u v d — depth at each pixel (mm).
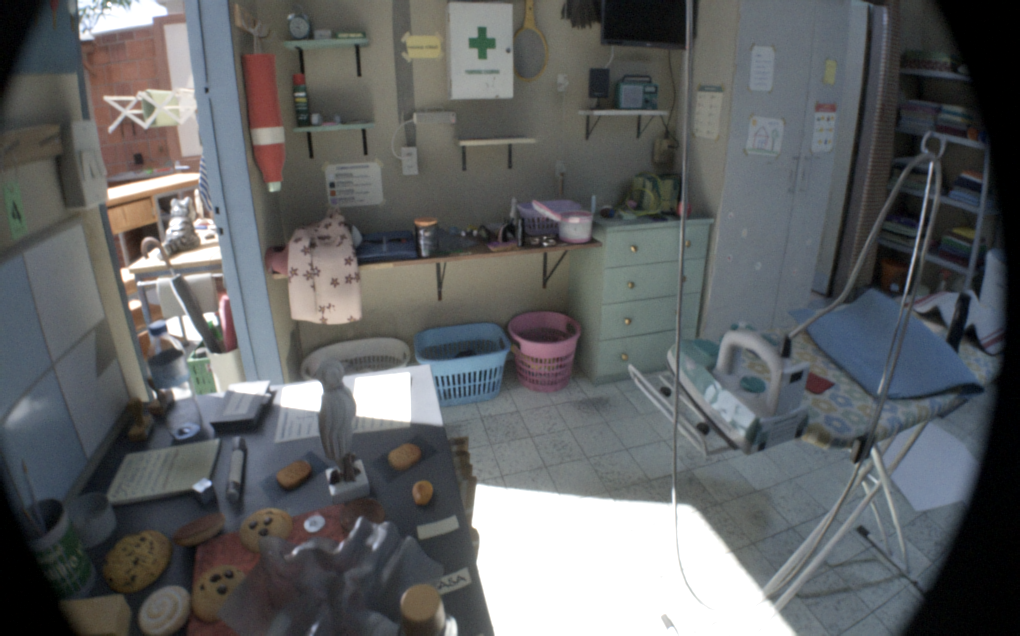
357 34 1913
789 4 2028
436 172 2315
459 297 2555
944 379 734
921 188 2807
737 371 732
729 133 2160
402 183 2290
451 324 2594
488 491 1812
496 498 1778
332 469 616
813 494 1697
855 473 658
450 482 618
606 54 2342
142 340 2897
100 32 4256
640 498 1752
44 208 558
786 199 2367
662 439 2067
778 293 2554
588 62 2333
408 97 2172
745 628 1243
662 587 1399
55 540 395
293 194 2179
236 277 1748
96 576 452
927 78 2852
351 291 1843
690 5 537
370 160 2220
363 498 592
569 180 2504
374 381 842
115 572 450
